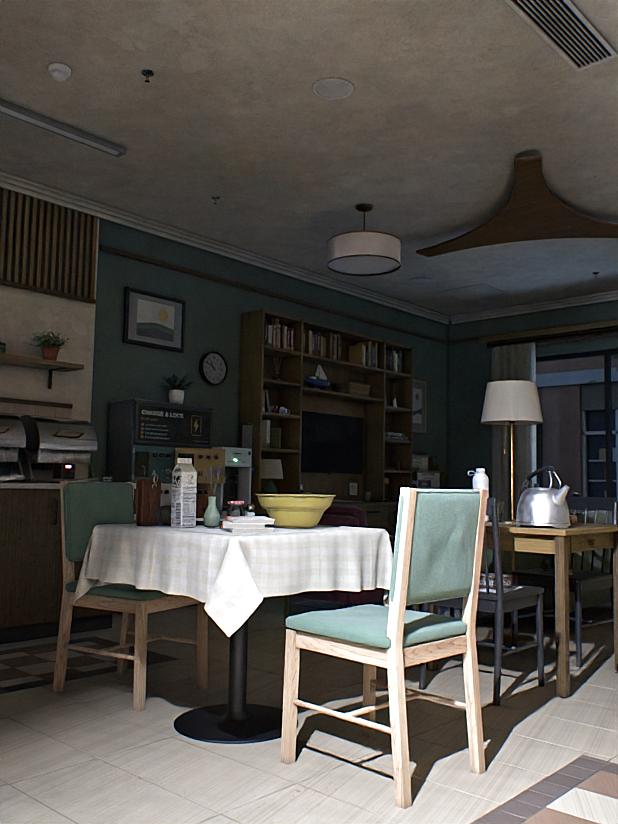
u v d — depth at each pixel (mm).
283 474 6787
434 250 6204
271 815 2143
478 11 3228
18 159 4806
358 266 5516
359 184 5109
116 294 5683
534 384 4744
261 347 6407
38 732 2812
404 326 8428
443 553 2422
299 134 4394
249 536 2507
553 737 2857
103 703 3194
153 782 2364
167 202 5501
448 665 3978
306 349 6935
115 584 3288
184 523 2908
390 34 3404
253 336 6483
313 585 2715
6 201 5057
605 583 4236
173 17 3308
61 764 2499
